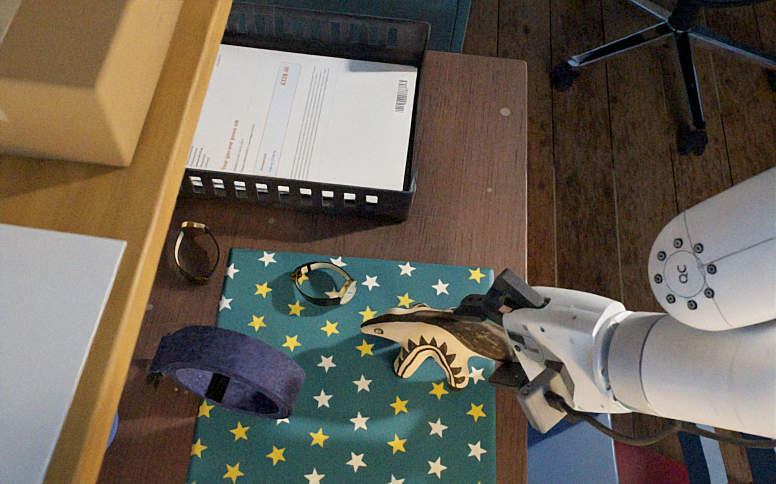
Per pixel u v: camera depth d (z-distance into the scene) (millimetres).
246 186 826
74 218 373
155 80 413
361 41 968
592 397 613
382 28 947
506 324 645
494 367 777
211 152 890
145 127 403
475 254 844
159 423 735
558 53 2047
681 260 456
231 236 843
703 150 1854
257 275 820
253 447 727
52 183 383
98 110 349
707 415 510
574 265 1716
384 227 857
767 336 482
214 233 845
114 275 357
